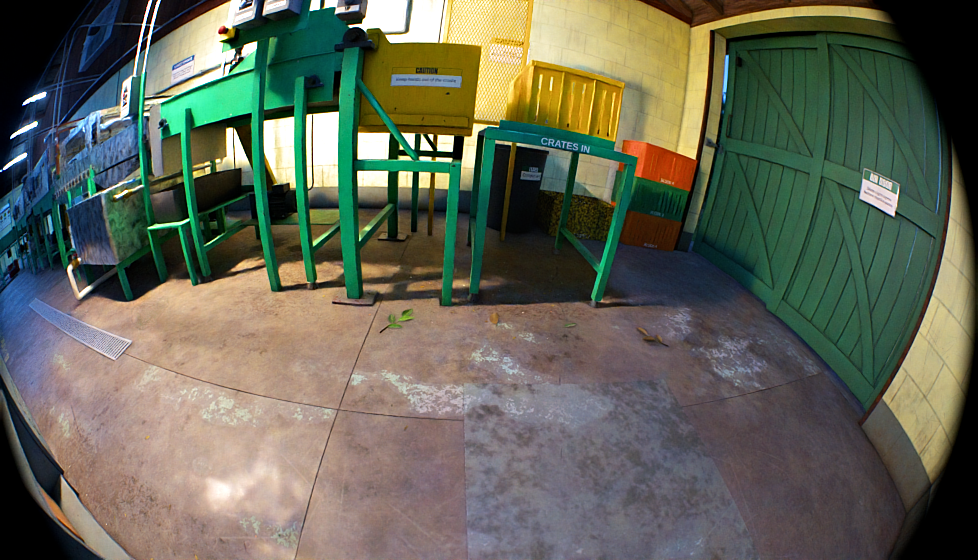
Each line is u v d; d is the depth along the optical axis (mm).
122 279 837
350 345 978
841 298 947
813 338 1157
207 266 1178
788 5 547
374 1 1637
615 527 506
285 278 1327
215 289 1152
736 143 1854
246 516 406
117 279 1043
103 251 714
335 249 1694
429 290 1371
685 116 2187
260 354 856
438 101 951
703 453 666
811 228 1187
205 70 1572
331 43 793
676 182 2163
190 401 605
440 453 672
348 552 417
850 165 739
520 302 1360
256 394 712
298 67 820
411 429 724
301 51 787
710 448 682
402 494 561
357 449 643
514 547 474
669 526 486
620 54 1963
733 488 543
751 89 1506
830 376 939
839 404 734
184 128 795
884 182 476
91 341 565
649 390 911
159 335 785
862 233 745
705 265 2314
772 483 516
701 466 627
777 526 384
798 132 1151
